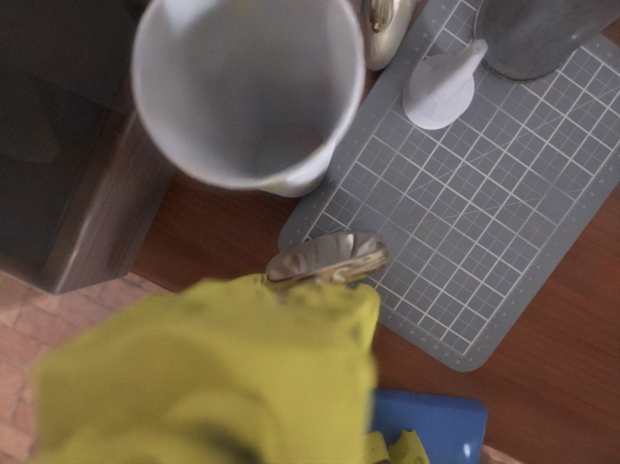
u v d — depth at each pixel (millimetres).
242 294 57
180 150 91
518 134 189
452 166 191
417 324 201
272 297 57
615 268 202
